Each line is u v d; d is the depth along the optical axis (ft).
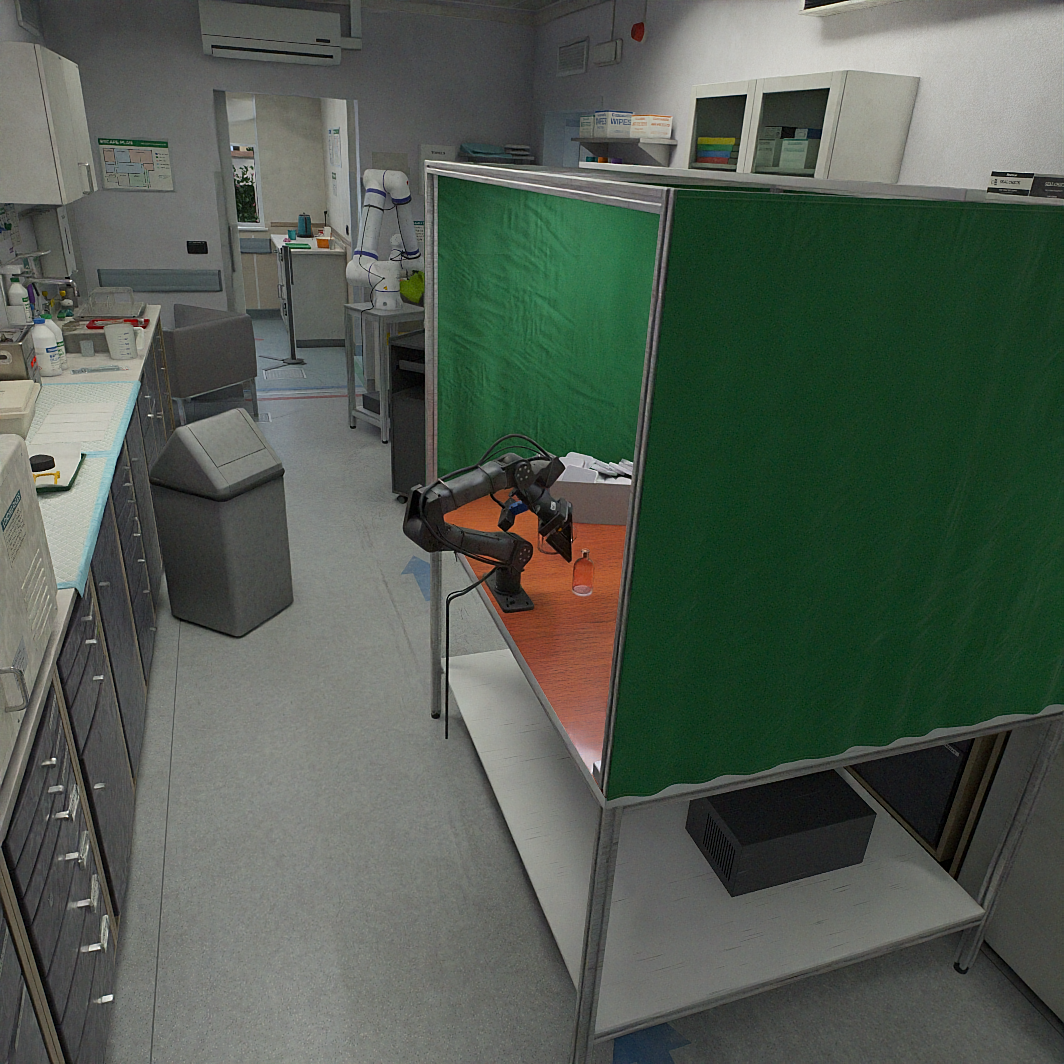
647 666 4.139
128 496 9.087
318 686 9.927
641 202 3.450
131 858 7.439
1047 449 4.419
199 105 17.925
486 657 9.338
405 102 19.228
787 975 5.903
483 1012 6.276
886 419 3.973
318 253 25.053
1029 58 7.899
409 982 6.471
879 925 6.282
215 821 7.890
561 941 6.015
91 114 17.363
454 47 19.092
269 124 27.557
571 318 8.189
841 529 4.182
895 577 4.468
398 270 17.410
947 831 7.404
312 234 28.343
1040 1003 6.578
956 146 8.771
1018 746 6.418
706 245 3.296
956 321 3.861
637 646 4.065
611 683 4.240
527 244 7.717
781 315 3.526
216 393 20.513
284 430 18.605
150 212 18.450
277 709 9.487
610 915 6.243
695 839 6.930
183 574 10.715
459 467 8.466
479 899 7.221
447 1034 6.106
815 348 3.663
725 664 4.291
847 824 6.542
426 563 12.999
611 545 7.395
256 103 27.187
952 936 7.116
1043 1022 6.431
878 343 3.774
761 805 6.629
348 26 18.232
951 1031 6.325
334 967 6.556
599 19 16.341
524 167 7.303
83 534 6.725
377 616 11.469
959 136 8.723
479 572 6.795
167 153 18.086
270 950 6.665
